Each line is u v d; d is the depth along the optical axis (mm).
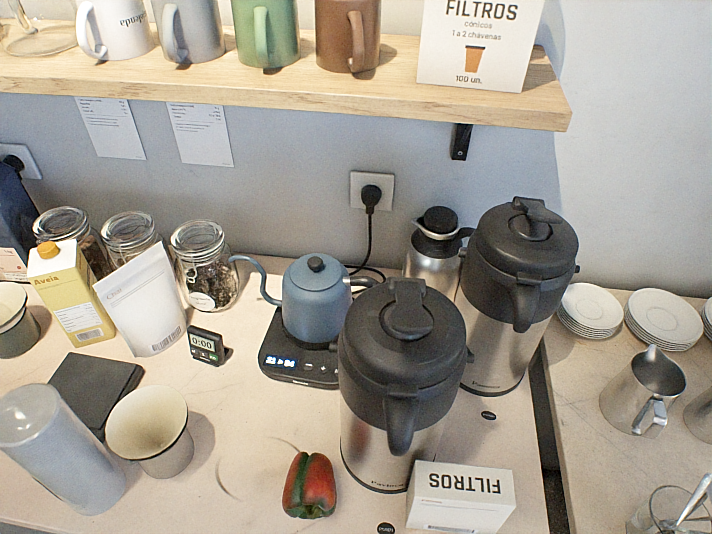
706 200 802
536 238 610
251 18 545
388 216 927
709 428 702
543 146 778
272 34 559
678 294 963
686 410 746
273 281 990
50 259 744
